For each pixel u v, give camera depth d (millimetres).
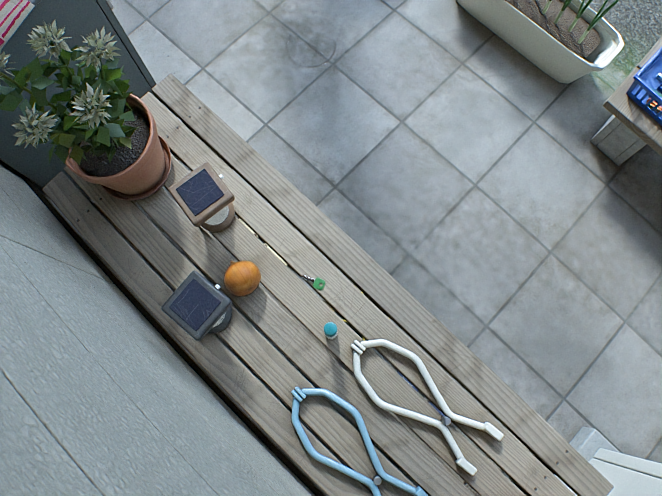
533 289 1476
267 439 1068
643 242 1503
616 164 1559
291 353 1032
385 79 1631
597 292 1471
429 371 1021
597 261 1492
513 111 1602
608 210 1527
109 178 940
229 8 1702
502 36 1649
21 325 547
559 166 1559
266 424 1002
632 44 1657
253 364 1028
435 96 1616
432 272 1492
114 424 545
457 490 970
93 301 879
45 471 369
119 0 1720
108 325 838
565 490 965
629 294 1469
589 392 1409
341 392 1014
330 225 1089
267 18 1690
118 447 507
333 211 1536
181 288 925
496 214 1527
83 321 745
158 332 1116
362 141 1584
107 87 813
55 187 1118
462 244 1509
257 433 1071
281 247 1080
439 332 1037
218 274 1070
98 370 637
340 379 1020
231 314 1038
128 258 1080
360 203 1540
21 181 1169
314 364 1027
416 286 1483
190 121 1148
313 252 1077
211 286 926
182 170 1122
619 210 1526
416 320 1043
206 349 1036
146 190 1097
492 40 1661
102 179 939
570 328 1450
